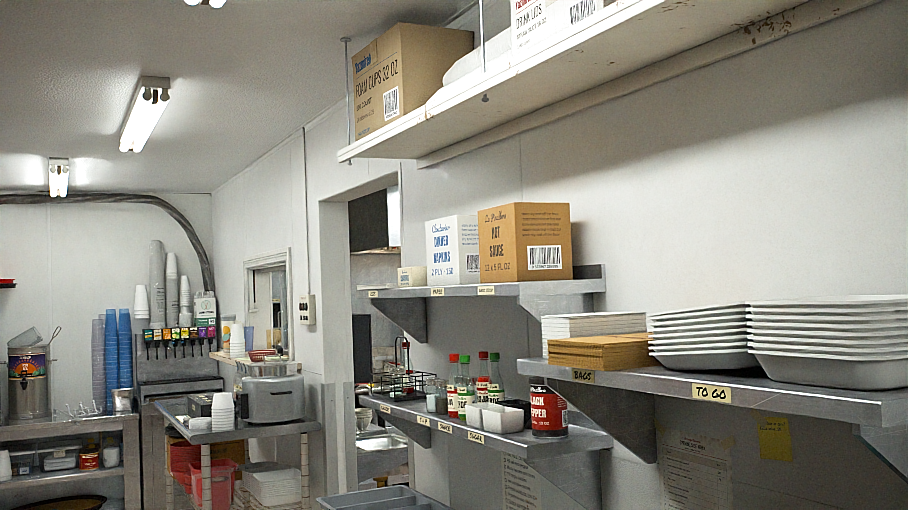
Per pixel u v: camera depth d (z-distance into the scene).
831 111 1.382
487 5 2.451
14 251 6.126
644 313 1.725
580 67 1.761
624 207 1.887
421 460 2.959
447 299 2.743
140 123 3.793
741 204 1.567
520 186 2.300
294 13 2.523
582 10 1.585
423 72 2.441
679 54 1.678
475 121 2.288
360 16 2.574
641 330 1.716
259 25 2.622
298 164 4.365
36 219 6.200
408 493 2.846
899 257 1.276
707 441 1.656
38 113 3.708
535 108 2.151
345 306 4.078
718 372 1.343
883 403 0.976
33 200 6.122
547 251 1.960
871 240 1.319
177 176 5.772
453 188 2.687
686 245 1.704
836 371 1.084
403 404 2.584
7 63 2.925
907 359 1.058
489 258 2.054
